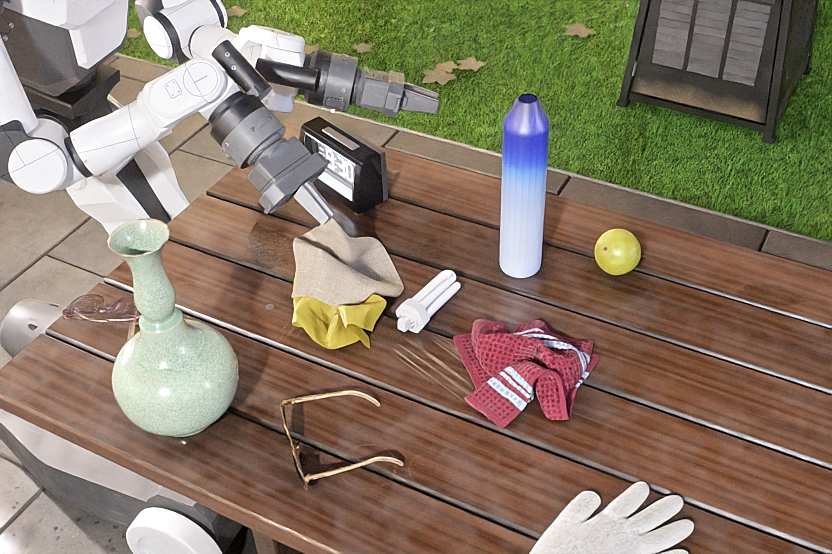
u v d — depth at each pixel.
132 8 4.085
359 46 3.731
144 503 1.984
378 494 1.250
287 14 3.964
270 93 1.598
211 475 1.280
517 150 1.400
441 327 1.474
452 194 1.724
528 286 1.537
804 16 3.159
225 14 1.766
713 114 3.227
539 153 1.405
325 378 1.404
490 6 3.987
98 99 1.656
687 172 3.065
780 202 2.953
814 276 1.533
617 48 3.677
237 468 1.287
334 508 1.236
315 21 3.929
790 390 1.357
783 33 2.970
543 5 3.975
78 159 1.428
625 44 3.702
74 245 2.887
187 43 1.733
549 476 1.262
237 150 1.430
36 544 2.111
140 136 1.437
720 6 3.030
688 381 1.377
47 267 2.816
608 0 3.995
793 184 3.019
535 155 1.404
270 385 1.397
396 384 1.390
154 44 1.745
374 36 3.807
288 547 1.772
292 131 1.892
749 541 1.179
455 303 1.513
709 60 3.139
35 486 2.230
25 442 2.101
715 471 1.259
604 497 1.235
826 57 3.603
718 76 3.148
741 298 1.502
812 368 1.387
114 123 1.429
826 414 1.323
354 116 3.364
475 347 1.397
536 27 3.839
